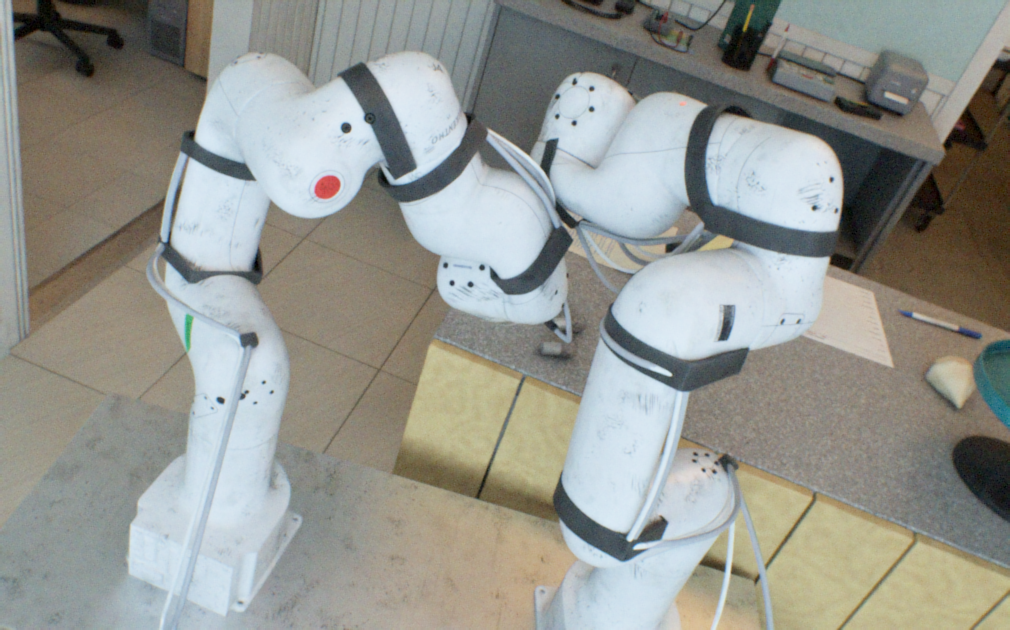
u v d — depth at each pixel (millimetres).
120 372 2135
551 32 2469
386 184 706
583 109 764
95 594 802
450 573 926
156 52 3542
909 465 1071
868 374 1218
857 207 2786
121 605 800
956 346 1356
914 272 3883
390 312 2619
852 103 2379
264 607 837
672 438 603
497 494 1106
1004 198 5062
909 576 992
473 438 1068
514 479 1084
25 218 2512
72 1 3751
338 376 2333
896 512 992
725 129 650
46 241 2455
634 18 2548
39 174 2702
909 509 1002
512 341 1056
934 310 1437
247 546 798
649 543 661
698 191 656
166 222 756
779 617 1081
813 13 2632
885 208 2501
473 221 709
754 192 617
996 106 6843
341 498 967
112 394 998
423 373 1036
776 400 1106
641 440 618
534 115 2610
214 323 696
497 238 710
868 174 2811
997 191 5132
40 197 2610
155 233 2612
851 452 1061
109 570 824
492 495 1109
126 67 3429
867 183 2781
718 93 2428
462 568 935
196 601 819
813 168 603
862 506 984
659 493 629
